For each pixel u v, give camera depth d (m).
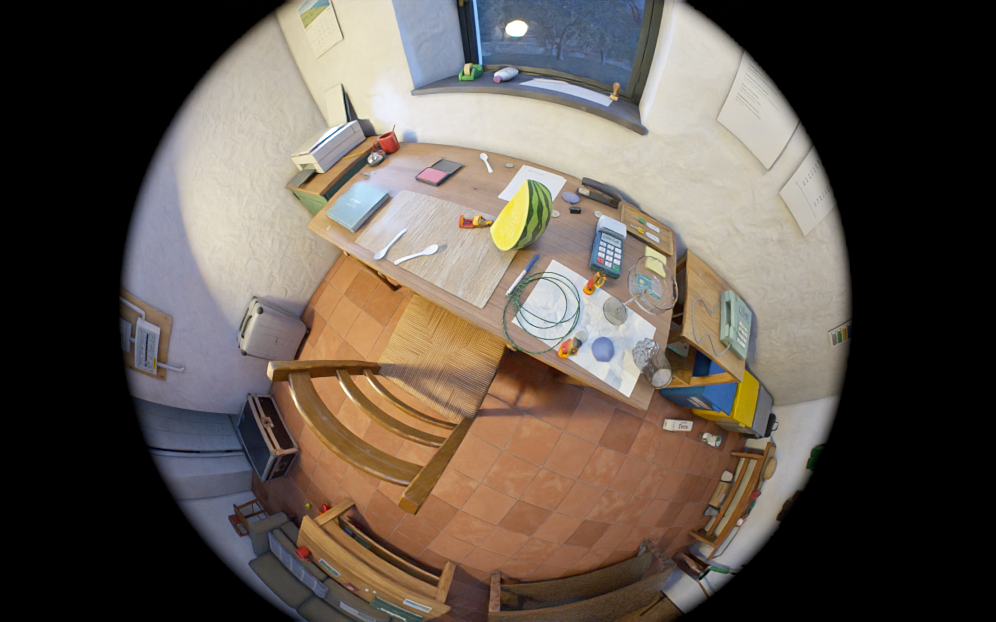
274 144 0.519
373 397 1.104
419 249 0.516
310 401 0.308
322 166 0.642
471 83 0.435
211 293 0.501
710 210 0.347
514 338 0.428
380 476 0.241
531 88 0.387
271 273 0.942
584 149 0.486
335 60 0.292
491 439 0.999
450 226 0.534
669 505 0.644
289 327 1.053
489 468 0.940
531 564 0.636
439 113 0.570
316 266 1.313
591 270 0.468
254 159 0.457
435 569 0.633
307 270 1.245
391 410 1.076
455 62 0.485
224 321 0.637
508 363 1.134
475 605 0.426
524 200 0.333
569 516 0.776
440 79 0.518
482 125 0.569
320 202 0.742
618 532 0.654
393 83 0.453
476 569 0.639
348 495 0.857
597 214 0.523
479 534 0.772
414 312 0.770
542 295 0.455
